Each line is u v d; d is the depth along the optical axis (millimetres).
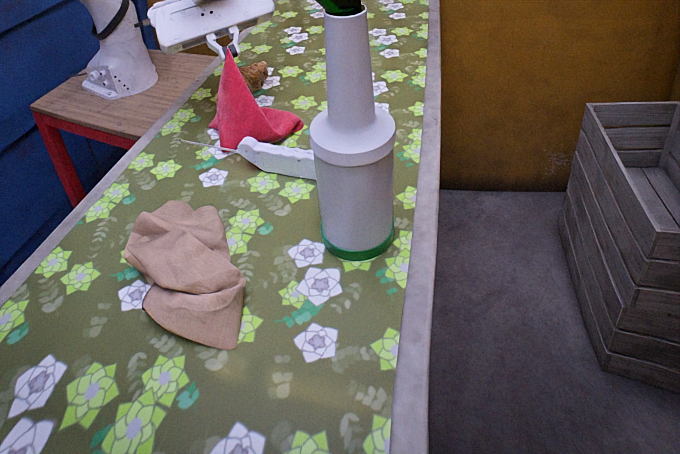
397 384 334
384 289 430
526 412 879
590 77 1347
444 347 1040
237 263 481
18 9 1137
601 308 944
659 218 1031
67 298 430
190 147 709
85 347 377
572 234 1208
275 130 719
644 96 1314
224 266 430
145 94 1069
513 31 1369
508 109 1467
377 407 316
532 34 1355
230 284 425
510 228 1408
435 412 897
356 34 401
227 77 685
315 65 952
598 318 956
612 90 1340
